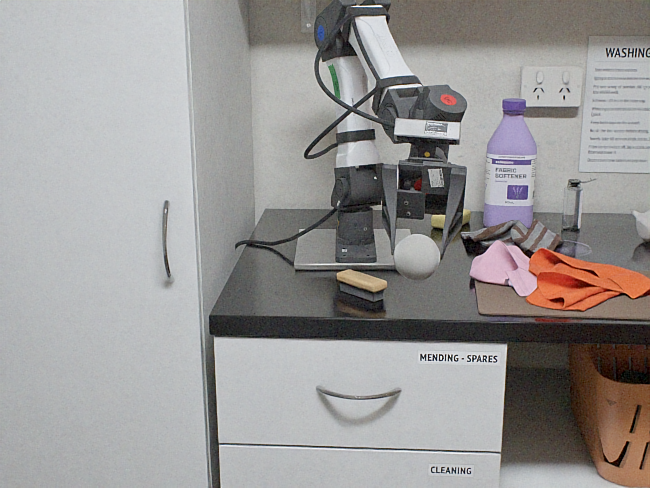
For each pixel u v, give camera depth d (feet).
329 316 4.506
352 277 4.752
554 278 4.729
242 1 5.770
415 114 4.213
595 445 5.193
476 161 6.229
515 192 5.800
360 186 5.188
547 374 6.451
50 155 4.481
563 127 6.119
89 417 4.899
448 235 4.323
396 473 4.738
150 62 4.310
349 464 4.742
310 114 6.214
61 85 4.373
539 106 5.981
